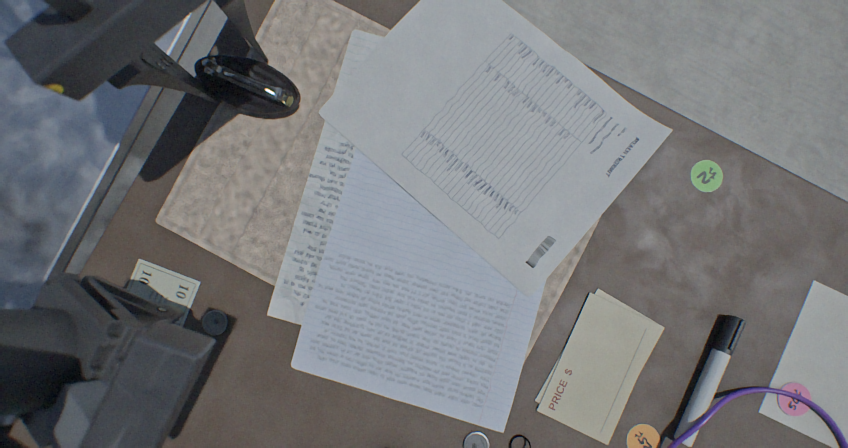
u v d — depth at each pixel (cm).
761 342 36.5
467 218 36.6
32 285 41.0
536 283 36.3
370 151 37.0
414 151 36.9
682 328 36.6
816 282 36.8
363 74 37.5
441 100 37.3
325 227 36.7
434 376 36.0
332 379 36.4
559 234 36.6
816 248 37.0
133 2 19.6
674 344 36.6
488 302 36.3
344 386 36.4
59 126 41.9
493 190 36.8
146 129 44.4
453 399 36.0
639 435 36.0
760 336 36.6
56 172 41.7
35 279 41.0
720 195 37.3
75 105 42.1
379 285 36.4
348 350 36.2
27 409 20.3
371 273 36.4
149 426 18.0
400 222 36.7
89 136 41.9
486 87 37.3
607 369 36.2
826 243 37.0
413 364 36.0
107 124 41.9
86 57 20.2
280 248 36.7
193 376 19.1
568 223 36.6
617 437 36.1
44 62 19.5
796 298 36.8
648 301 36.8
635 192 37.4
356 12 38.4
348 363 36.3
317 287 36.4
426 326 36.1
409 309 36.2
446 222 36.6
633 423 36.2
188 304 36.8
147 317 28.8
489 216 36.7
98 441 17.5
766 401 36.2
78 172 41.6
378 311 36.2
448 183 36.8
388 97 37.3
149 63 28.1
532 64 37.7
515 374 35.9
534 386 36.4
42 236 41.3
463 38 37.8
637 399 36.3
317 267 36.5
